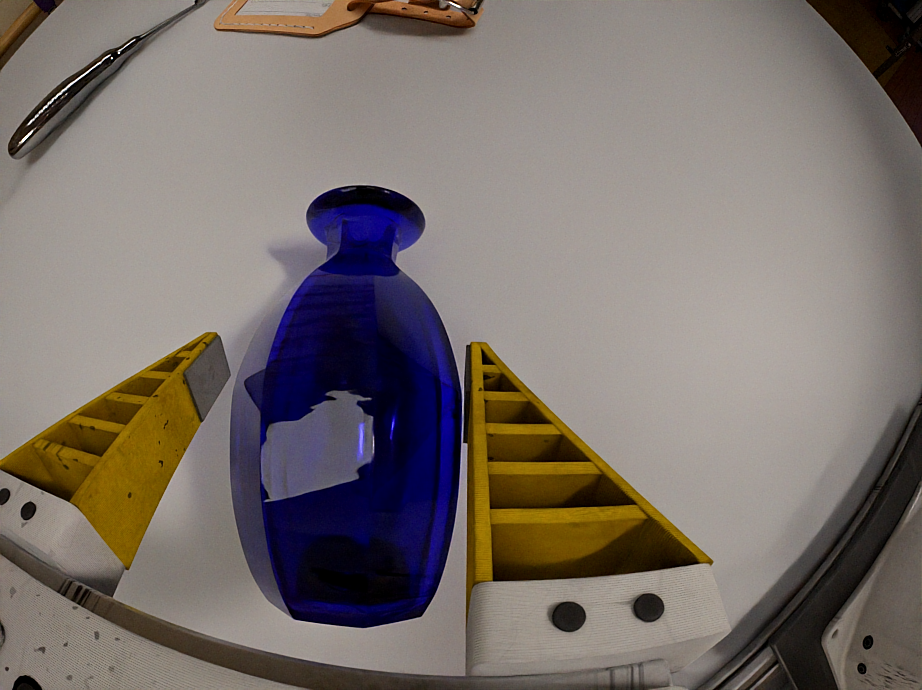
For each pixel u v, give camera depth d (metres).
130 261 0.173
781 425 0.162
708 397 0.164
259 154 0.179
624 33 0.188
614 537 0.065
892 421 0.161
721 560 0.155
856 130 0.185
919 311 0.169
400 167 0.177
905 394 0.163
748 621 0.151
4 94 0.201
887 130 0.187
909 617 0.081
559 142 0.178
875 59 1.235
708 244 0.172
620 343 0.167
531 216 0.174
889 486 0.133
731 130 0.181
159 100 0.185
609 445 0.163
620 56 0.185
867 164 0.181
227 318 0.169
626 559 0.068
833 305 0.169
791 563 0.154
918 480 0.131
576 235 0.173
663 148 0.178
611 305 0.169
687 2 0.194
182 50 0.190
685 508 0.159
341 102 0.181
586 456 0.075
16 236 0.178
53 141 0.186
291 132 0.180
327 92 0.182
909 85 1.278
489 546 0.058
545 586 0.052
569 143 0.178
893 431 0.160
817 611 0.125
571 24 0.188
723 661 0.148
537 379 0.166
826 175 0.179
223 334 0.168
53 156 0.184
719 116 0.182
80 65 0.195
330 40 0.187
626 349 0.167
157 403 0.082
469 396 0.094
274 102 0.182
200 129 0.181
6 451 0.160
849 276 0.171
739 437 0.162
